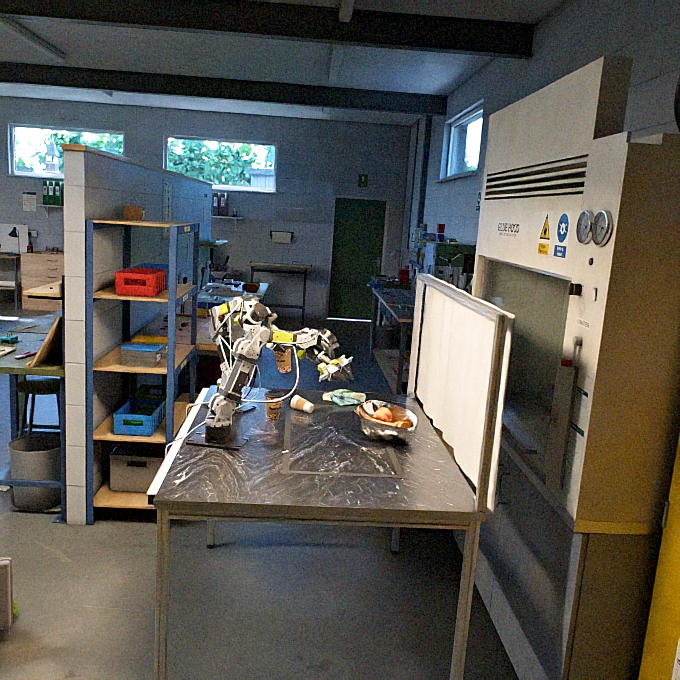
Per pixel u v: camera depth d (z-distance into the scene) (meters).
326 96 7.966
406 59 6.290
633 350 1.925
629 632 2.097
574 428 2.058
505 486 2.782
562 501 2.119
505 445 2.717
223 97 7.868
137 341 3.805
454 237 7.230
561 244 2.245
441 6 4.665
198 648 2.717
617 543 2.038
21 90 9.770
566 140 2.253
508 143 2.908
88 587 3.091
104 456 3.965
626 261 1.876
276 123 10.681
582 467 1.987
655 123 3.152
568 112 2.250
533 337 3.390
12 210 10.765
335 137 10.759
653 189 1.841
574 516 2.024
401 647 2.809
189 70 7.488
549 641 2.235
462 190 6.982
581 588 2.062
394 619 3.001
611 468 1.991
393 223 11.053
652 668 2.008
